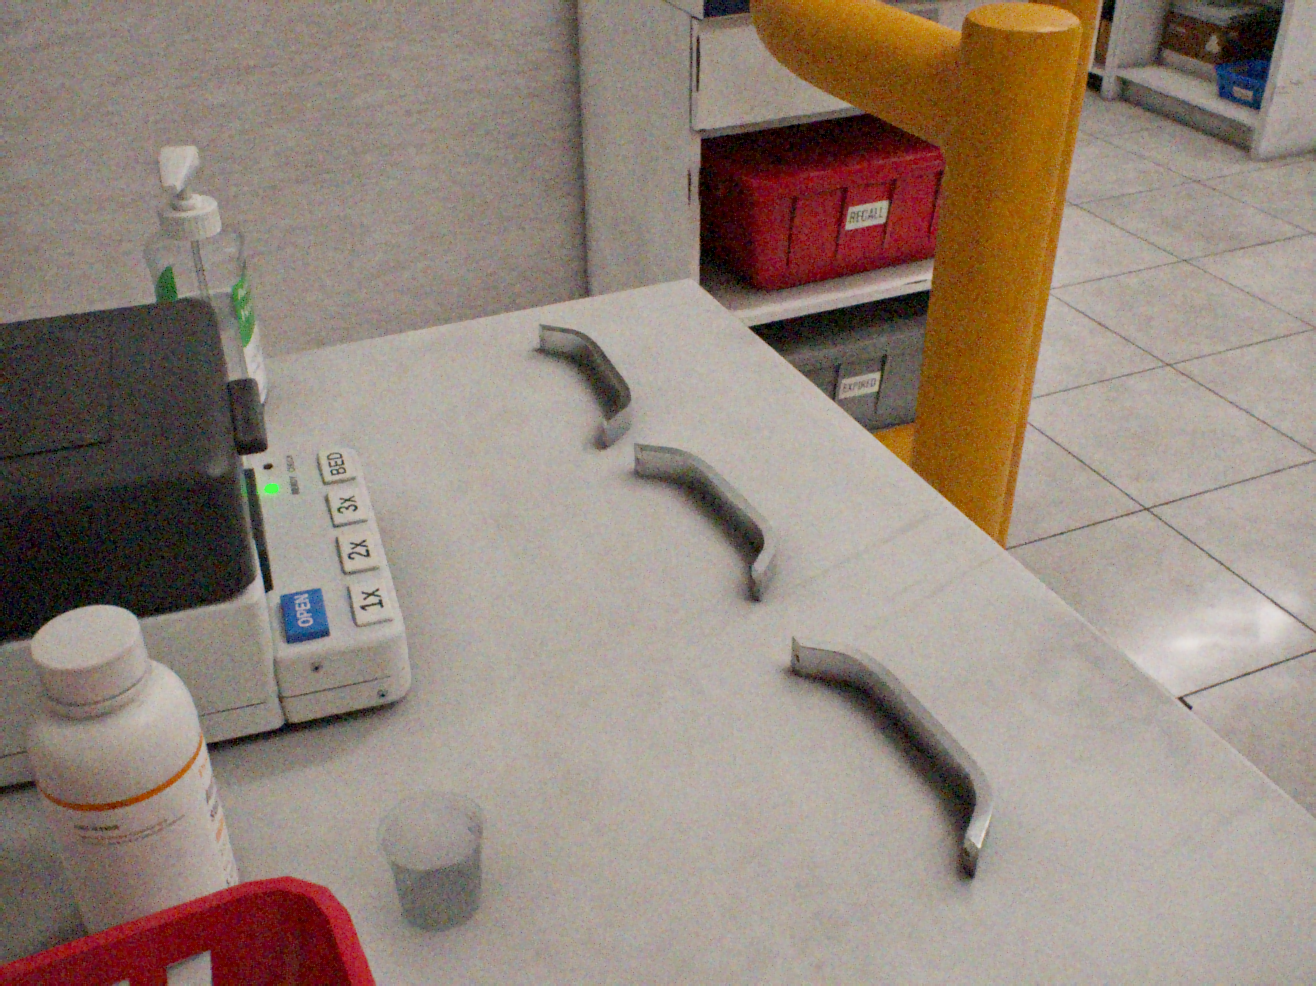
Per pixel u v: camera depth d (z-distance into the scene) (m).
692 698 0.607
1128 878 0.519
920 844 0.534
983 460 1.073
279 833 0.542
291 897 0.415
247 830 0.543
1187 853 0.529
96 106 1.918
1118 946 0.493
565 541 0.711
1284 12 3.654
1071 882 0.518
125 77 1.915
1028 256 0.985
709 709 0.601
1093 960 0.488
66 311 2.041
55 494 0.501
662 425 0.812
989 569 0.687
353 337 2.251
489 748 0.582
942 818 0.546
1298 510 2.357
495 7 2.077
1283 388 2.726
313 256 2.155
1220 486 2.423
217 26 1.931
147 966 0.407
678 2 1.792
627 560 0.696
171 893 0.470
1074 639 0.640
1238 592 2.161
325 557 0.625
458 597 0.671
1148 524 2.324
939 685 0.613
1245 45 4.121
